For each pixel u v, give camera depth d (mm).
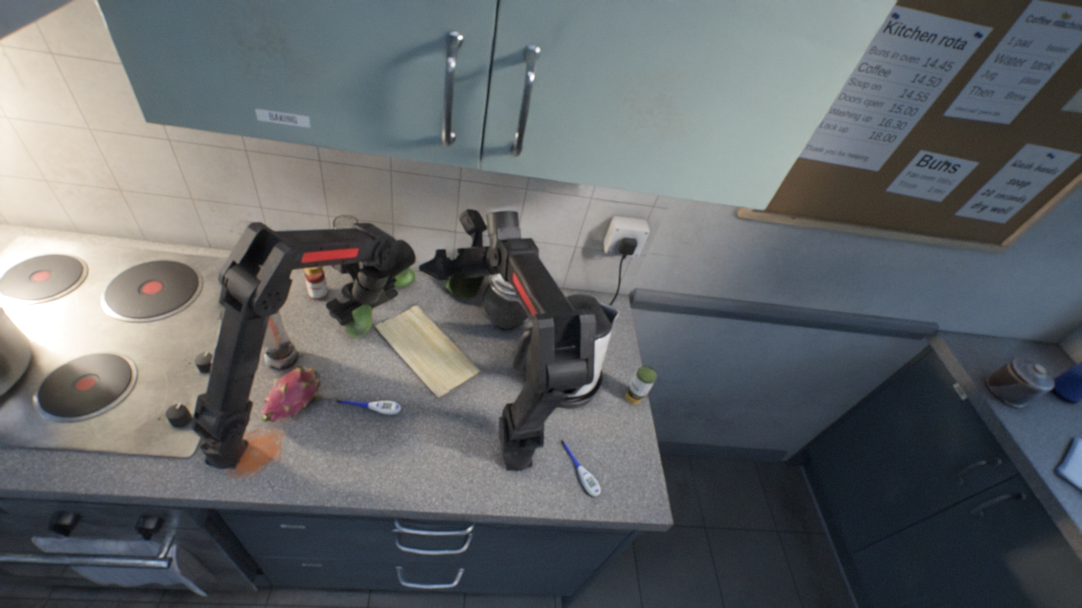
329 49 604
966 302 1441
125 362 1001
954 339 1506
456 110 661
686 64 620
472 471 984
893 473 1655
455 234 1232
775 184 749
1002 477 1332
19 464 859
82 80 950
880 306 1451
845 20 584
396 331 1169
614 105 658
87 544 1007
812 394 1795
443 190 1137
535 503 962
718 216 1207
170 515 918
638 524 977
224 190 1133
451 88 596
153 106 654
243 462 923
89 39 896
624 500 996
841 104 993
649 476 1040
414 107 658
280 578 1381
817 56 614
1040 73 951
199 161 1078
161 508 894
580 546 1198
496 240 939
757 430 1987
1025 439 1284
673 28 589
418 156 710
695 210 1194
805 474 2146
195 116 664
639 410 1146
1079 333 1524
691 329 1521
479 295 1303
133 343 1040
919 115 1011
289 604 1543
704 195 763
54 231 1210
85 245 1190
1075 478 1210
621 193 1147
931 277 1365
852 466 1824
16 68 932
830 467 1928
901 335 1533
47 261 1132
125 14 574
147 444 910
